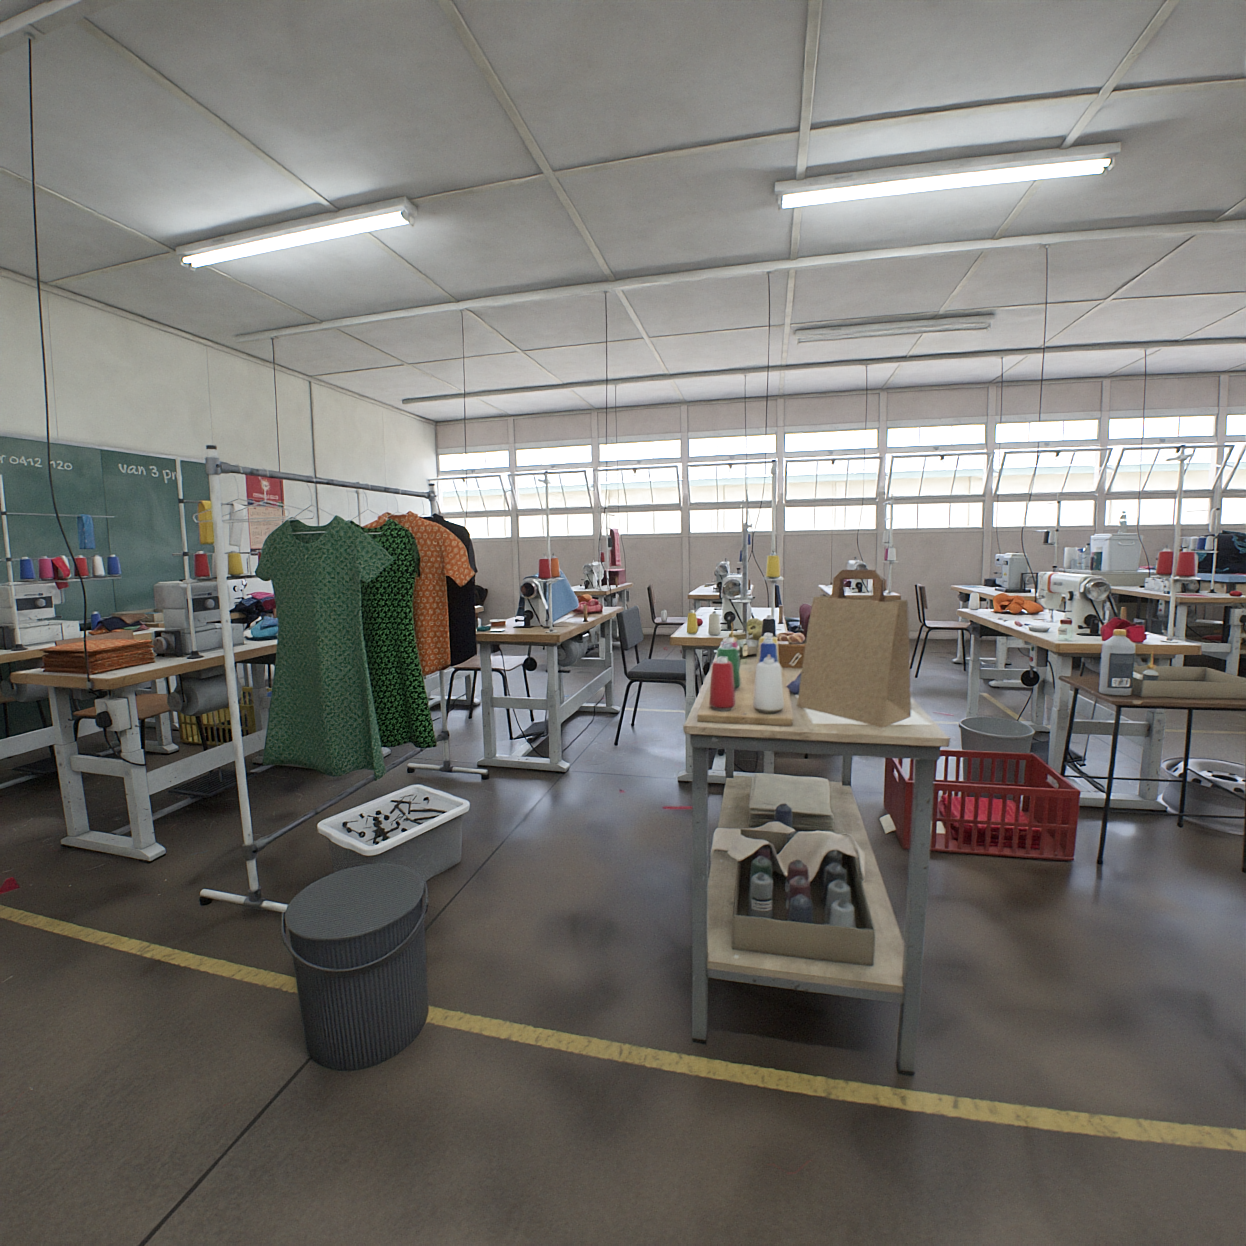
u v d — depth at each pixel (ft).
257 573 7.242
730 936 4.682
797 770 10.011
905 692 4.096
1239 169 8.694
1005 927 5.718
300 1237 3.114
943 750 8.229
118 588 13.542
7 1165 3.409
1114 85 7.097
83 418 12.757
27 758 10.964
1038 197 9.738
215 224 10.125
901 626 4.033
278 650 7.324
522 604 11.133
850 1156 3.553
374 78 7.043
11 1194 3.236
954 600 22.799
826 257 11.931
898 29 6.428
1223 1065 3.986
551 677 9.969
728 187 9.572
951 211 10.245
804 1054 4.344
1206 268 12.128
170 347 14.721
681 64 6.978
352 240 10.936
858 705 4.072
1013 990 4.881
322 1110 3.917
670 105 7.682
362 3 5.981
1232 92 7.102
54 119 7.288
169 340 14.687
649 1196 3.357
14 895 6.408
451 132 8.099
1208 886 6.184
